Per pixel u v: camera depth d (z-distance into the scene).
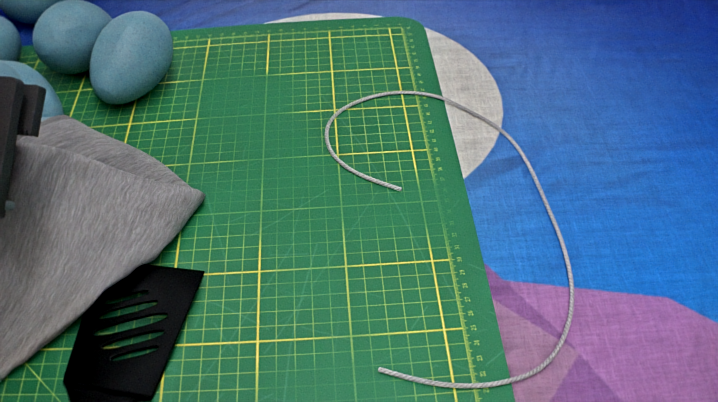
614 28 0.642
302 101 0.561
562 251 0.456
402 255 0.452
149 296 0.422
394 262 0.448
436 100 0.560
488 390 0.384
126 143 0.531
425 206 0.481
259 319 0.419
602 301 0.427
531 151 0.522
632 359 0.398
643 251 0.454
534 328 0.415
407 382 0.389
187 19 0.659
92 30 0.561
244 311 0.423
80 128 0.467
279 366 0.397
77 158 0.444
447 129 0.536
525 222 0.474
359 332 0.412
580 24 0.646
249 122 0.545
